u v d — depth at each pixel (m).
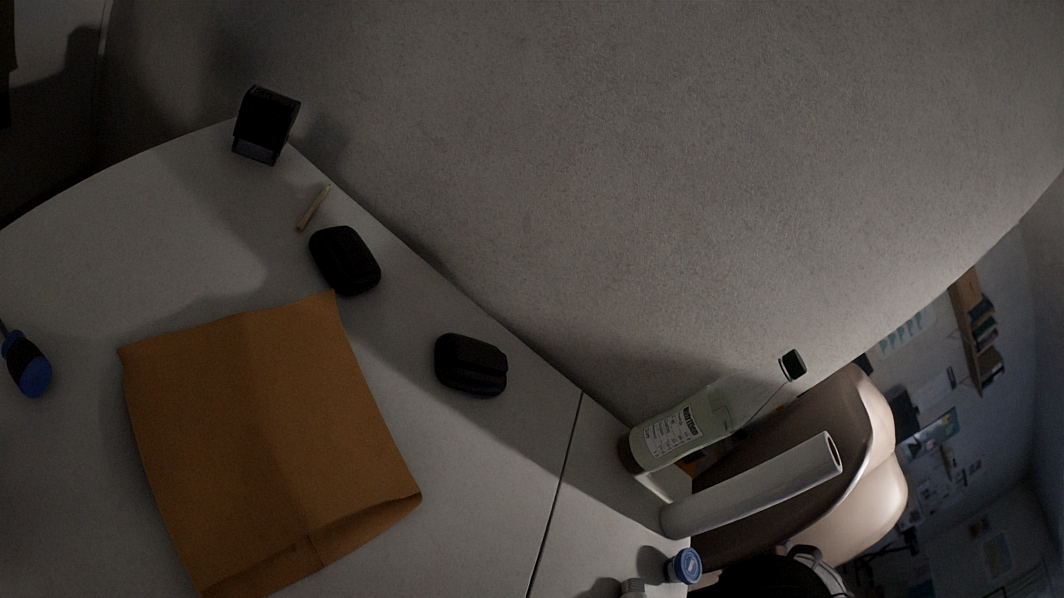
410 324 0.436
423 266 0.501
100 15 0.377
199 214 0.321
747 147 0.366
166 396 0.214
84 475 0.145
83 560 0.113
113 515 0.149
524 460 0.425
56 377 0.156
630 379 0.573
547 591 0.338
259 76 0.450
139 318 0.233
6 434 0.102
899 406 1.784
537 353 0.591
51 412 0.142
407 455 0.344
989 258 1.378
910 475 2.286
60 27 0.288
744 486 0.423
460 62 0.395
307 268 0.384
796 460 0.382
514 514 0.375
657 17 0.320
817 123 0.326
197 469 0.202
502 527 0.357
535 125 0.417
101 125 0.592
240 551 0.189
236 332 0.279
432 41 0.386
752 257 0.429
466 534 0.330
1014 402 1.686
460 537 0.325
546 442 0.460
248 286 0.326
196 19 0.405
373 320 0.406
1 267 0.132
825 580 0.457
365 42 0.400
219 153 0.373
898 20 0.225
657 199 0.427
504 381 0.448
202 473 0.202
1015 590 1.224
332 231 0.395
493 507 0.366
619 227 0.457
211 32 0.417
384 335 0.405
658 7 0.314
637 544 0.447
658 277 0.477
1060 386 1.089
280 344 0.304
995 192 0.260
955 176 0.282
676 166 0.401
